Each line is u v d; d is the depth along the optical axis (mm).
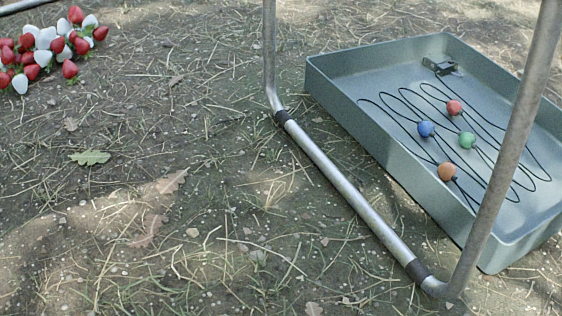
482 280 625
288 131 846
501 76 966
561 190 759
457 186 761
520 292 606
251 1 1340
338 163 808
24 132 852
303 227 697
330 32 1200
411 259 623
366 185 769
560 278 622
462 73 1057
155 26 1211
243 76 1015
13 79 923
